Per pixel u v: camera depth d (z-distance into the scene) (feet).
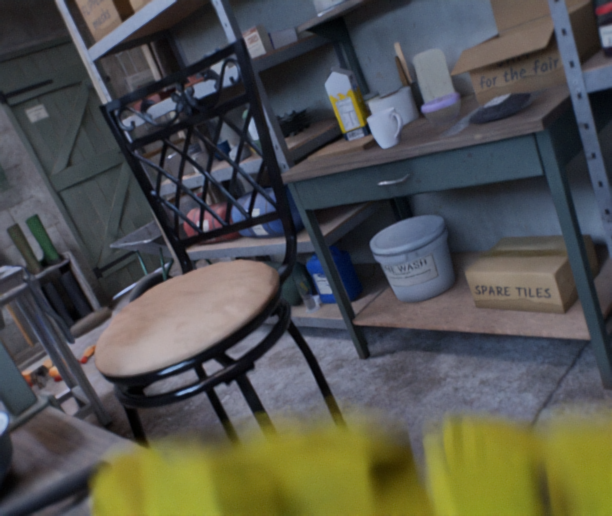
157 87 4.598
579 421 0.184
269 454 0.169
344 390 7.259
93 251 15.805
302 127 8.364
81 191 15.632
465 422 0.392
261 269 4.099
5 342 14.254
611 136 6.175
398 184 5.904
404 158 5.587
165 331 3.605
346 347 8.258
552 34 5.219
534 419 5.496
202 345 3.479
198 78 8.908
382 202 8.404
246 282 3.874
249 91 4.238
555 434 0.182
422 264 7.056
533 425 5.430
